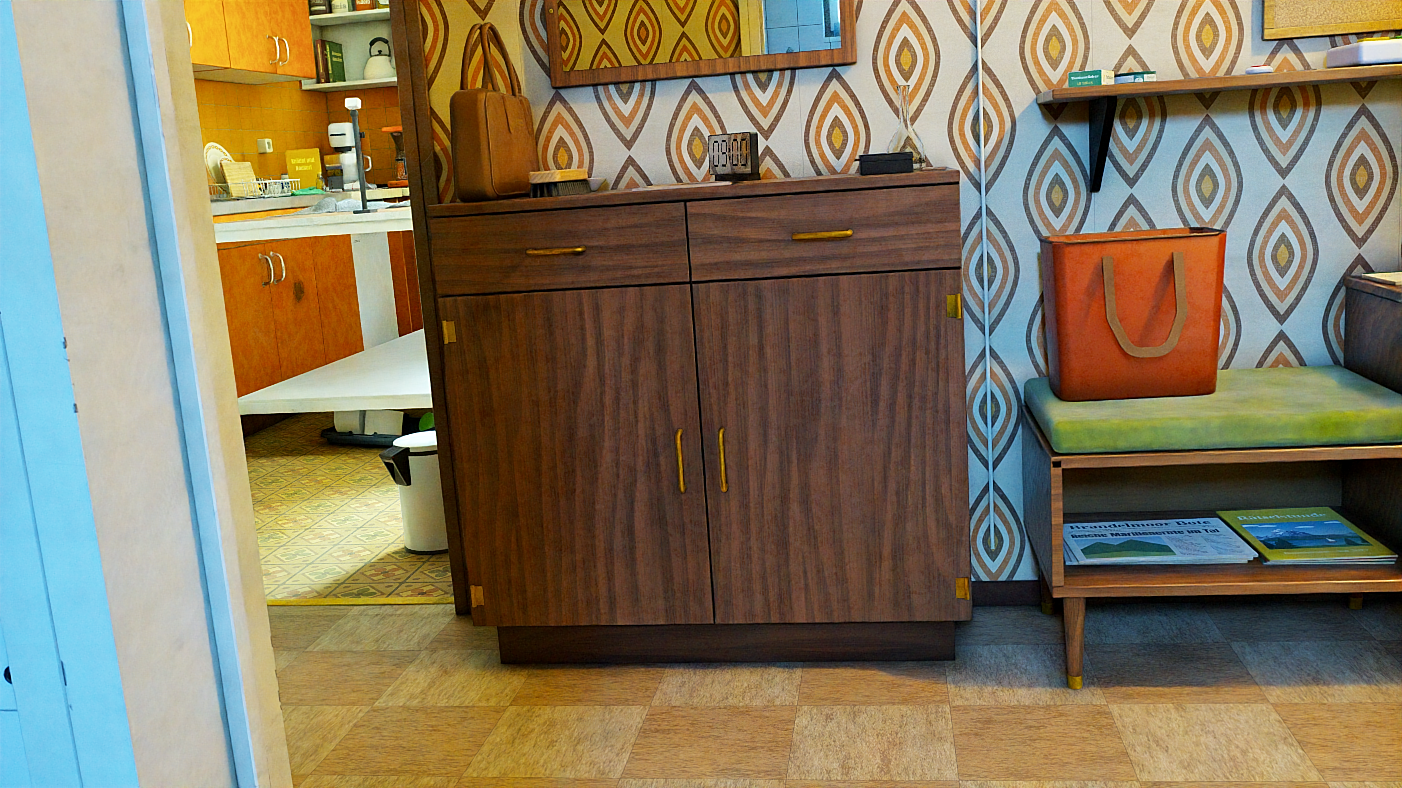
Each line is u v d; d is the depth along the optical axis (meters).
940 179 1.986
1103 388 2.064
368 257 5.747
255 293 4.670
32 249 0.544
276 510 3.560
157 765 0.605
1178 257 1.994
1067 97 2.034
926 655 2.195
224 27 5.023
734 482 2.135
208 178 5.461
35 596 0.578
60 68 0.554
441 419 2.521
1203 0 2.171
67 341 0.552
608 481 2.168
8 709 0.597
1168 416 1.927
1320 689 1.974
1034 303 2.315
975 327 2.339
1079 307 2.036
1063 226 2.280
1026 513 2.332
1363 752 1.767
